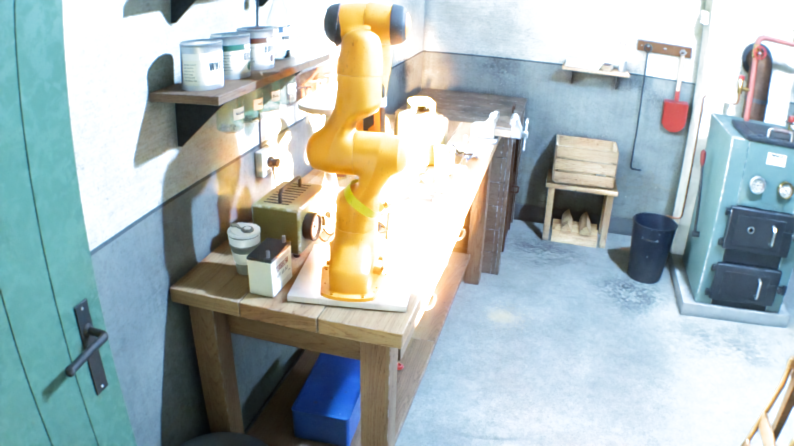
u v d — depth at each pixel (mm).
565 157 4066
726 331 3082
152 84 1407
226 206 1867
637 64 3736
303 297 1562
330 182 2123
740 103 3415
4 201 854
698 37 3555
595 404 2561
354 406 2057
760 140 2774
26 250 920
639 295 3434
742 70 3334
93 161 1243
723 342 2986
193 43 1396
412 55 3811
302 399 2076
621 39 3703
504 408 2539
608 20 3678
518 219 4360
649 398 2589
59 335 1024
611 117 3917
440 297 2996
